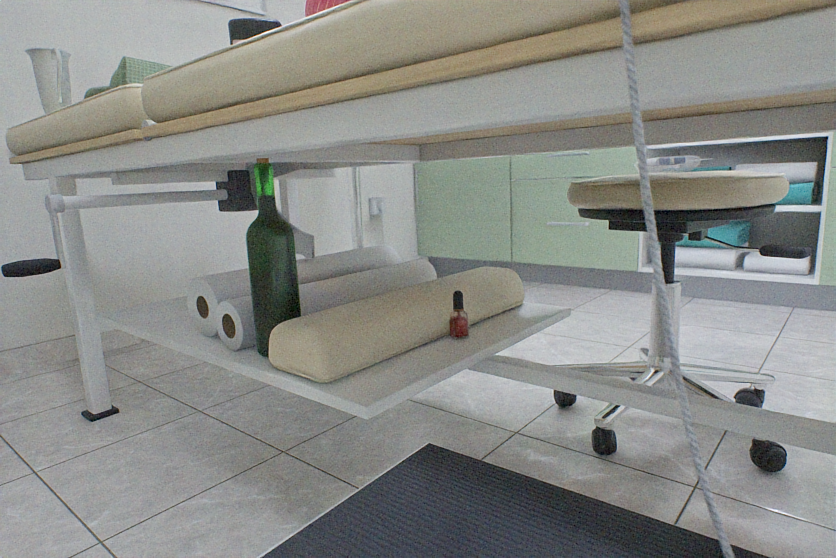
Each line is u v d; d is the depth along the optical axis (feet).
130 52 5.795
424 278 3.904
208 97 2.187
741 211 2.826
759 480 2.898
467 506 1.708
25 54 5.090
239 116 2.078
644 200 1.123
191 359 5.428
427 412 3.936
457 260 9.475
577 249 7.748
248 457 3.398
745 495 2.772
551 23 1.237
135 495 3.029
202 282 3.145
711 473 2.985
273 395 4.391
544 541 1.529
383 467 3.205
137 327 3.523
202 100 2.225
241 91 2.039
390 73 1.549
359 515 1.687
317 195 7.918
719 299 6.852
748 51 1.028
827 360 4.603
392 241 9.258
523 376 2.674
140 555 2.525
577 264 7.788
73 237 3.864
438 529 1.602
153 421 3.998
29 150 3.901
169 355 5.594
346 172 8.315
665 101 1.141
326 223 8.096
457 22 1.362
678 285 3.369
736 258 6.855
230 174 3.911
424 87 1.540
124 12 5.715
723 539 1.145
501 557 1.472
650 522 1.590
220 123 2.240
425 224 9.515
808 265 6.185
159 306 4.140
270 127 2.041
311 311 3.143
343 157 3.499
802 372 4.365
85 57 5.473
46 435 3.845
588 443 3.378
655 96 1.148
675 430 3.494
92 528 2.747
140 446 3.612
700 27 1.058
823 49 0.956
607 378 2.465
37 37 5.150
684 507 2.697
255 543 2.573
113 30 5.649
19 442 3.754
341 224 8.328
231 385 4.658
